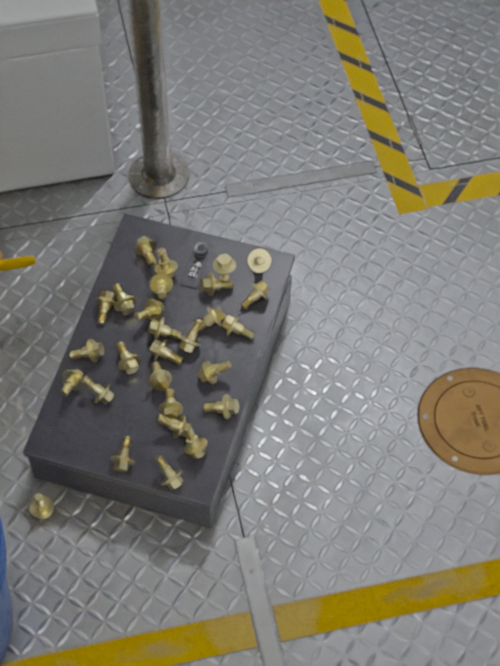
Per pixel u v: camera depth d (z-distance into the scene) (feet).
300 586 5.235
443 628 5.133
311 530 5.385
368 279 6.175
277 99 6.895
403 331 5.995
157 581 5.244
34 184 6.487
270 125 6.780
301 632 5.113
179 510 5.323
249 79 6.985
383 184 6.538
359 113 6.837
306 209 6.436
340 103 6.881
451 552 5.329
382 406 5.750
